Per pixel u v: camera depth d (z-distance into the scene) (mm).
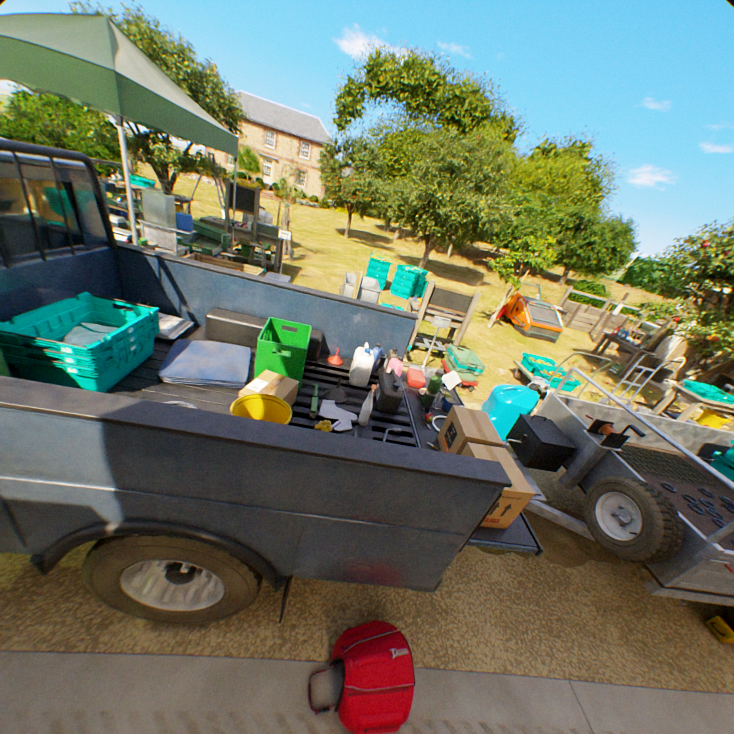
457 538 1235
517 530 1563
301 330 2248
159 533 1121
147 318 1809
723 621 2304
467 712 1584
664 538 1677
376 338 2611
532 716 1642
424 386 2631
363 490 1069
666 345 7745
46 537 1152
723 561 1654
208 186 21773
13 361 1437
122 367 1714
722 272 4825
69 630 1474
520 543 1500
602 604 2282
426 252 13436
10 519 1084
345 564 1308
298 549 1239
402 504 1114
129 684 1379
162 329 2155
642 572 2627
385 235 20473
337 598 1861
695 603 2509
